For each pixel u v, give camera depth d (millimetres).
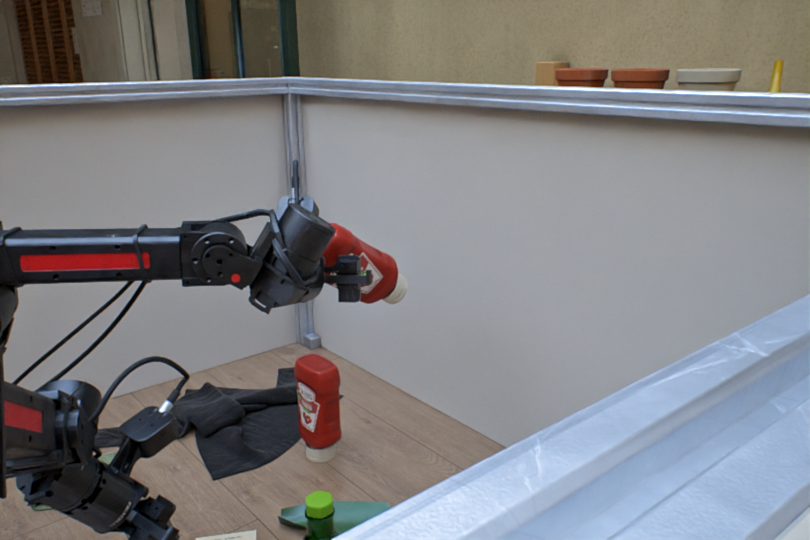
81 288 1279
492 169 1074
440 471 1109
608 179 919
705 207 825
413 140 1203
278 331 1571
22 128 1164
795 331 125
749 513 77
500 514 77
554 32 1530
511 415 1147
